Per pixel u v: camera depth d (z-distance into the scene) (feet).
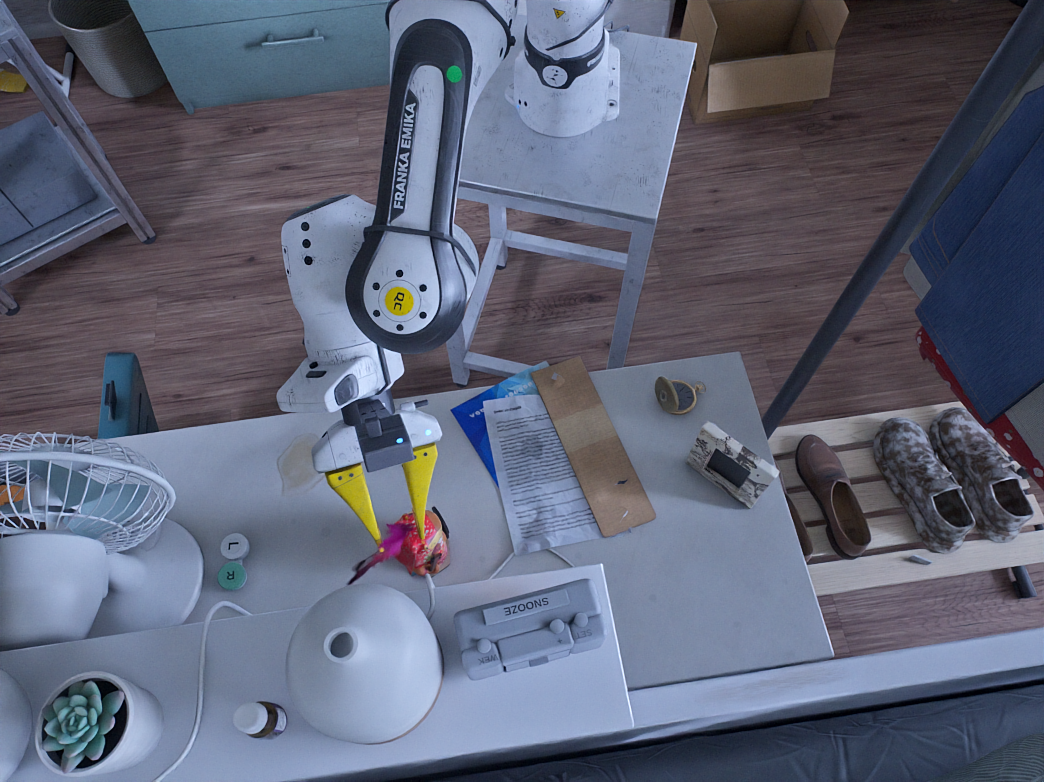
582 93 3.950
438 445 3.410
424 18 2.020
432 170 2.035
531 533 3.221
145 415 4.807
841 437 5.413
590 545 3.200
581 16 3.551
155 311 6.638
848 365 6.240
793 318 6.440
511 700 2.214
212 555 3.225
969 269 2.967
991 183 2.920
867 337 6.345
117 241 6.970
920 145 7.199
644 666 2.991
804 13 7.258
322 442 2.607
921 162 7.113
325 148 7.378
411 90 2.006
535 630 2.087
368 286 2.085
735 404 3.456
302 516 3.287
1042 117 2.629
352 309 2.155
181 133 7.510
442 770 3.251
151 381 6.347
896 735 3.415
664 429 3.414
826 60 6.851
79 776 1.959
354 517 3.279
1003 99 1.945
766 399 6.130
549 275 6.689
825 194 6.984
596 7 3.562
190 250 6.905
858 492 5.239
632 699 2.268
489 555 3.193
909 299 6.489
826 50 6.807
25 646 2.346
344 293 2.379
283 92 7.619
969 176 3.022
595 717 2.189
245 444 3.436
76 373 6.398
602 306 6.540
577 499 3.280
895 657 2.298
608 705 2.201
